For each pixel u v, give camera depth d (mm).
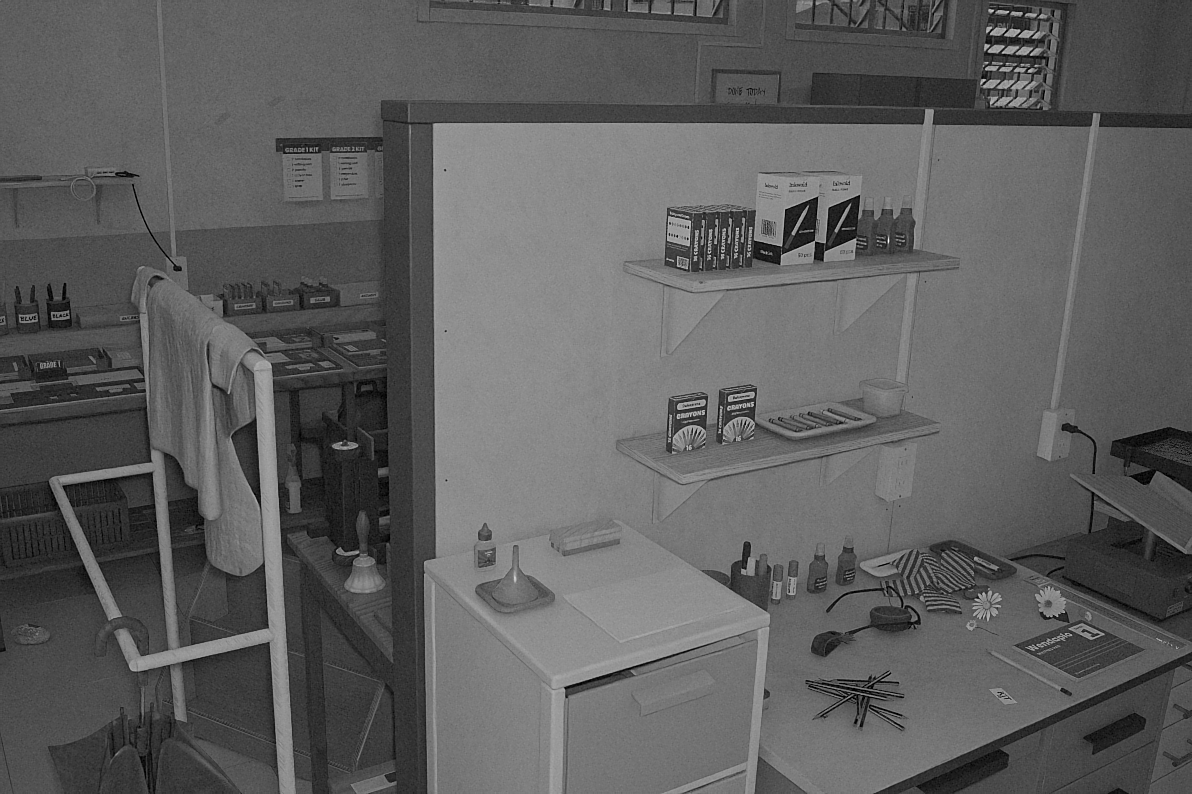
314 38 4110
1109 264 2681
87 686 3234
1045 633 2148
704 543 2201
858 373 2309
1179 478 2913
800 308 2177
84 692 3203
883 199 2222
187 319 1793
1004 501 2694
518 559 1696
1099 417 2822
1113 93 6658
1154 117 2626
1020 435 2661
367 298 4290
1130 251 2714
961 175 2324
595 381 1964
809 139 2082
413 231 1711
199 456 1750
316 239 4311
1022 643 2108
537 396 1908
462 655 1761
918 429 2147
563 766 1572
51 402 3272
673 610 1689
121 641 1597
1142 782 2209
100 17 3715
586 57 4725
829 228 1977
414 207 1702
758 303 2117
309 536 2449
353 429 3839
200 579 3119
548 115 1779
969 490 2609
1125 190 2641
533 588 1710
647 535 2118
